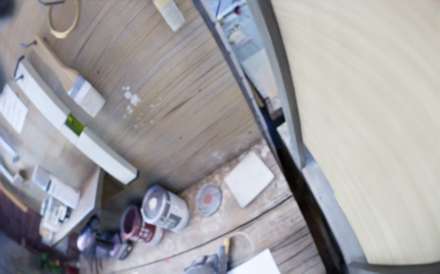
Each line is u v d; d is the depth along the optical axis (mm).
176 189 582
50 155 328
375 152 111
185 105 384
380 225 126
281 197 422
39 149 300
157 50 288
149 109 362
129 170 375
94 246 727
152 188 504
